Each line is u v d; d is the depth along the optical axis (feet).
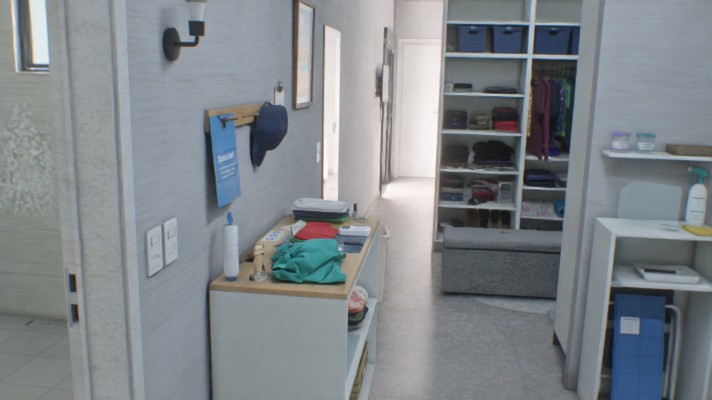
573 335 10.063
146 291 5.233
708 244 9.004
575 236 10.538
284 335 6.592
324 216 9.182
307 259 6.716
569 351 10.231
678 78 9.097
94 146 4.613
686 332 9.619
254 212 8.295
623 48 9.122
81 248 4.783
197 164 6.229
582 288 9.895
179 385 6.026
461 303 14.129
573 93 16.947
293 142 10.350
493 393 10.084
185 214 5.987
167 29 5.343
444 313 13.503
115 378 4.977
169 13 5.410
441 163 19.034
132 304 4.913
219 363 6.763
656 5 8.947
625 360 9.540
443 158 18.513
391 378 10.521
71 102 4.557
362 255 7.795
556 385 10.388
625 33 9.078
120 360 4.938
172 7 5.463
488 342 12.054
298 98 10.412
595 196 9.591
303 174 11.254
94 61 4.485
